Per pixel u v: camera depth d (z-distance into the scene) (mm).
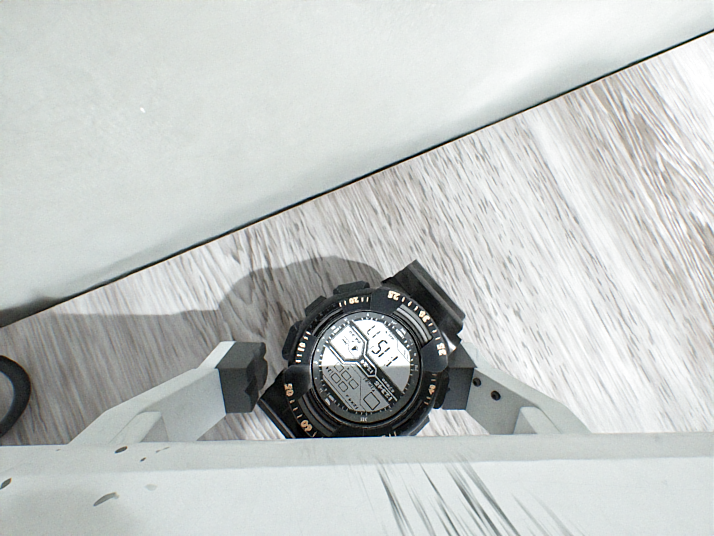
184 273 143
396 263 151
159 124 87
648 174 167
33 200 93
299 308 145
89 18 58
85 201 103
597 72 198
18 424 130
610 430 147
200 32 68
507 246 156
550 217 160
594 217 161
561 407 67
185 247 171
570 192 162
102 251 137
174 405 68
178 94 80
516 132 165
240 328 142
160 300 141
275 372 140
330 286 147
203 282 143
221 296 143
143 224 131
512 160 163
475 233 156
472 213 157
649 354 153
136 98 76
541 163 164
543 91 188
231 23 69
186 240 164
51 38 58
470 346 95
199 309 141
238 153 114
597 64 185
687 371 153
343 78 101
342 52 91
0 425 125
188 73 76
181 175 111
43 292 149
